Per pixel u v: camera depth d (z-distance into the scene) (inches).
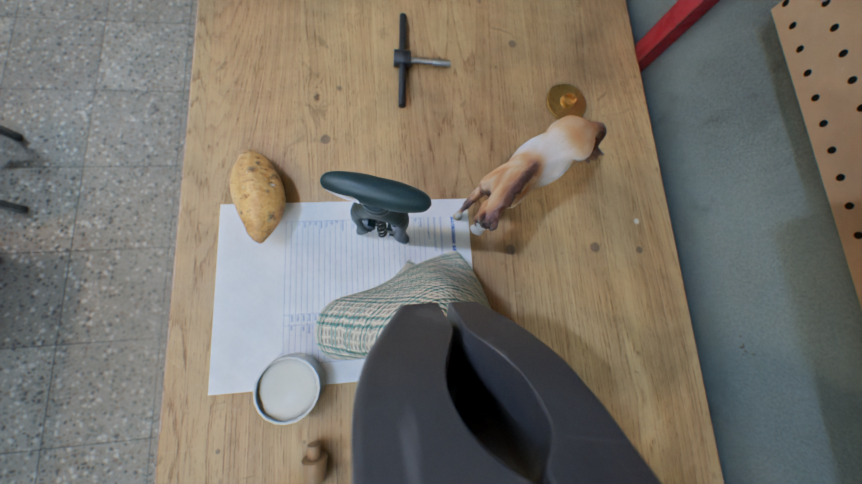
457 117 18.20
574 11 20.65
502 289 16.58
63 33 50.34
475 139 18.06
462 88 18.60
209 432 13.86
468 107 18.40
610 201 18.30
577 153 13.08
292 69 17.58
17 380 40.99
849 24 11.13
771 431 14.67
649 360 16.77
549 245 17.35
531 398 3.61
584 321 16.76
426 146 17.63
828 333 12.63
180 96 50.58
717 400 17.08
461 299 9.21
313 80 17.60
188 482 13.43
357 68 18.06
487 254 16.85
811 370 13.18
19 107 47.43
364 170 16.95
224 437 13.89
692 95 17.86
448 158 17.65
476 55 19.14
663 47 19.18
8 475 39.04
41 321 42.54
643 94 20.02
